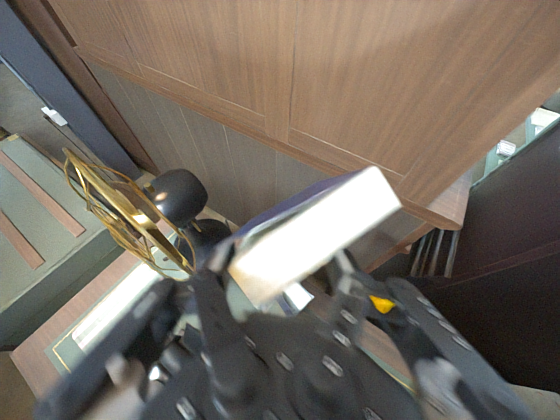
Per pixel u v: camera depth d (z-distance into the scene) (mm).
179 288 105
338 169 480
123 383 66
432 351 73
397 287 98
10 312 576
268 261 125
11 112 2226
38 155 885
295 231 124
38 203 751
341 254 128
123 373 66
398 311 99
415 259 625
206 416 54
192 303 104
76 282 704
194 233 517
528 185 430
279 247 124
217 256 126
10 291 586
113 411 60
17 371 1035
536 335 479
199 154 855
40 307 641
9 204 746
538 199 387
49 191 781
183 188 387
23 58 951
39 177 818
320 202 126
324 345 64
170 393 59
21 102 2332
